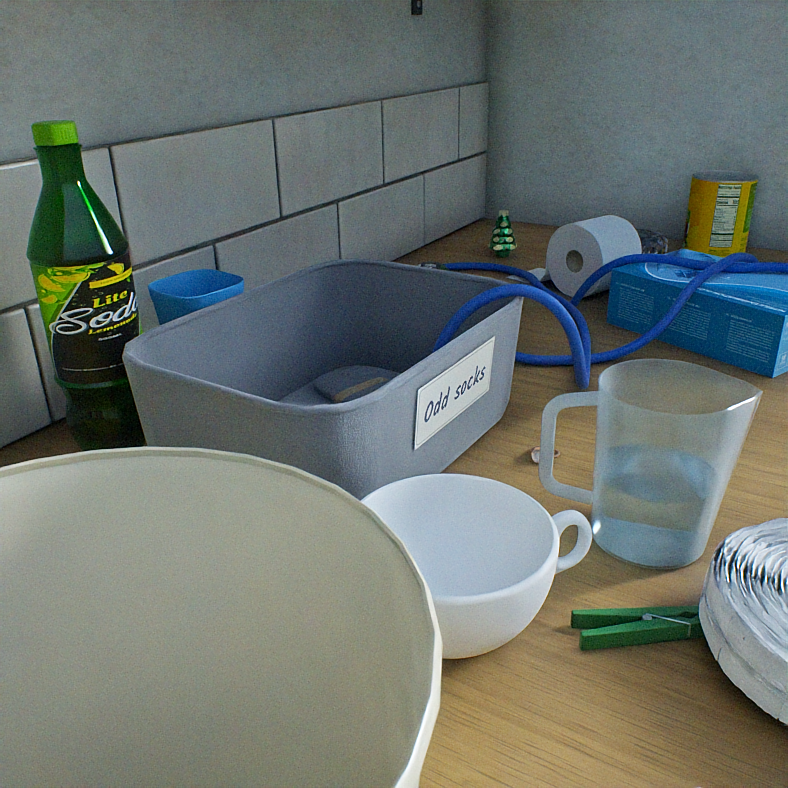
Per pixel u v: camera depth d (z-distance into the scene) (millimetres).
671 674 369
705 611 377
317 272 652
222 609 242
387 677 196
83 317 503
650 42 1012
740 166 1012
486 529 425
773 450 555
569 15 1050
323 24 806
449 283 625
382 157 942
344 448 424
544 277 901
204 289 650
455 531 431
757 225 1029
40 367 595
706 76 993
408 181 999
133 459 227
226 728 261
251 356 601
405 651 179
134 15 609
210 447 464
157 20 629
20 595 229
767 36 943
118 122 617
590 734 339
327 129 834
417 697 163
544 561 386
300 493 213
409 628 174
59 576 233
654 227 1099
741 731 339
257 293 596
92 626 242
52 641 238
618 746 333
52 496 224
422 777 322
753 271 743
